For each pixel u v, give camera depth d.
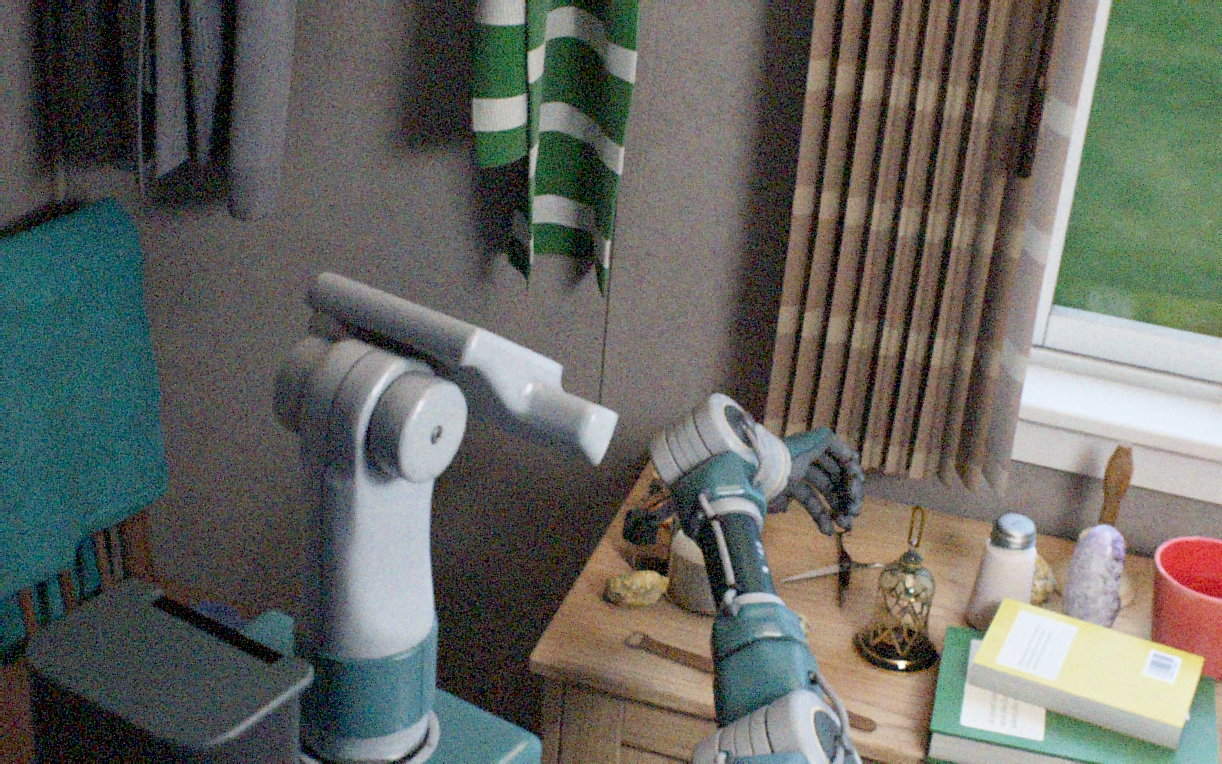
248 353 2.143
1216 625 1.687
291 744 0.873
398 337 0.931
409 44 1.919
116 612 0.897
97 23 1.885
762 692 1.361
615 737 1.715
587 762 1.737
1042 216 1.705
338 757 1.009
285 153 2.017
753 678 1.368
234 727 0.832
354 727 0.994
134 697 0.844
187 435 2.220
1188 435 1.822
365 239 2.033
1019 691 1.625
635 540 1.613
